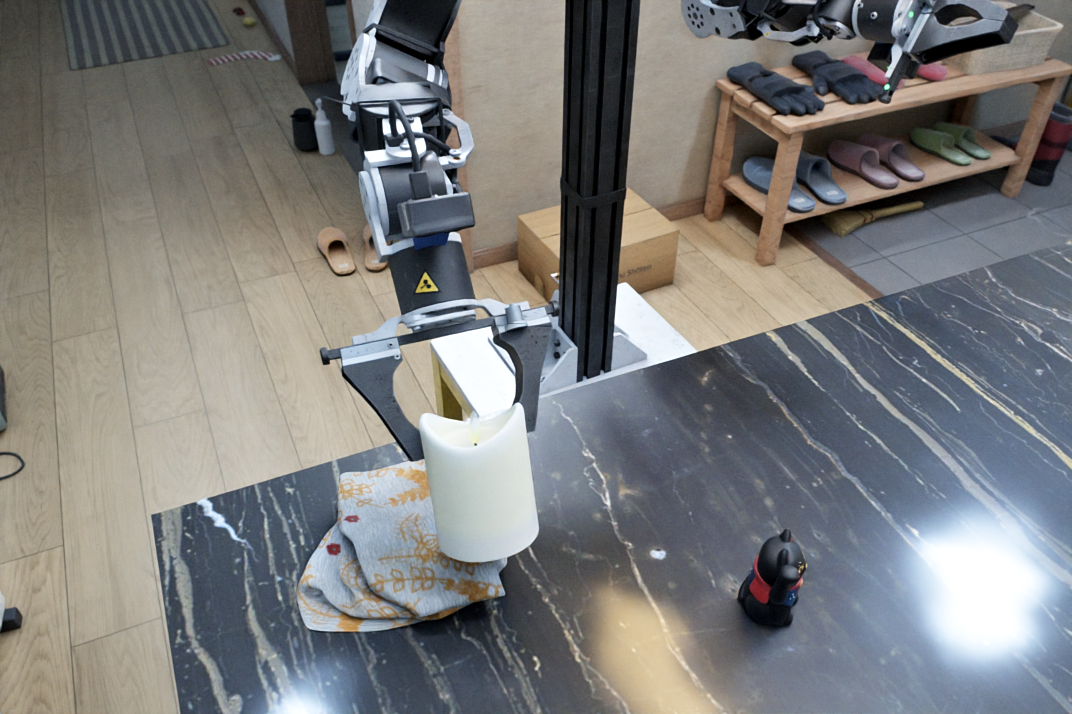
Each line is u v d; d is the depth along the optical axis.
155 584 1.563
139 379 1.987
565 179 1.099
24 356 2.044
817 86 2.223
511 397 1.259
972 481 0.781
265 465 1.787
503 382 1.284
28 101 3.148
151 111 3.082
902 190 2.444
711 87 2.328
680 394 0.865
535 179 2.261
